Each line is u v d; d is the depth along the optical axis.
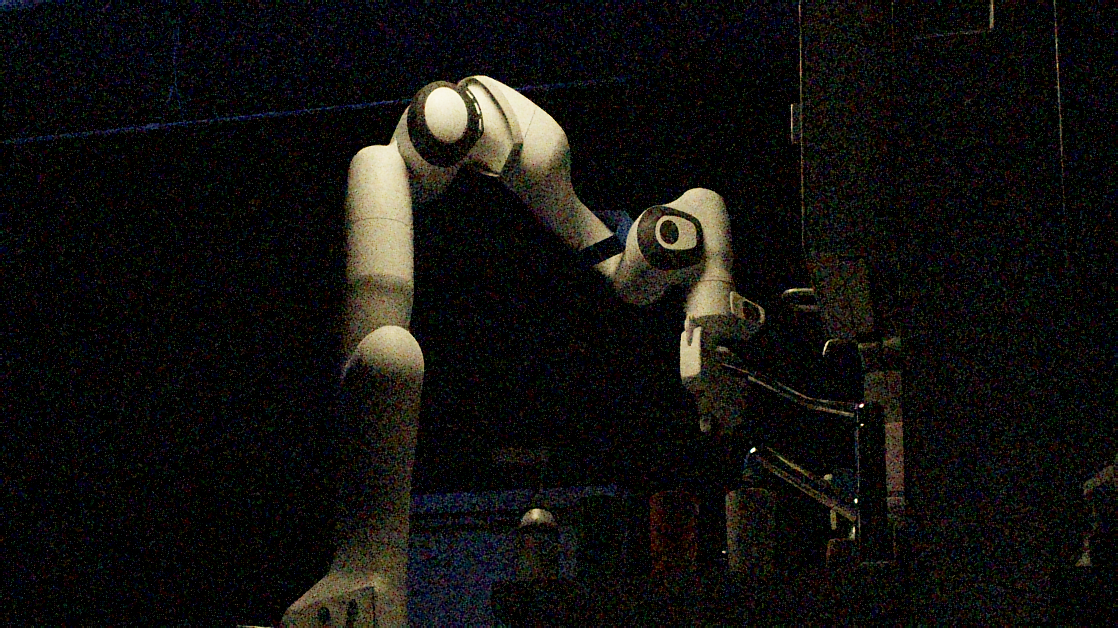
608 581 2.509
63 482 7.084
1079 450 2.370
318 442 6.883
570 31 6.528
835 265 2.580
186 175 7.121
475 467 6.721
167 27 6.582
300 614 2.821
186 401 7.046
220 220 7.043
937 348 2.446
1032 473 2.380
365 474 2.879
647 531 6.521
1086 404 2.382
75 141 6.192
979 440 2.405
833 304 2.704
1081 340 2.402
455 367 6.829
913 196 2.501
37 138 6.221
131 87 6.946
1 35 6.659
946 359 2.440
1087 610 1.792
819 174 2.581
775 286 6.624
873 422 2.773
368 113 5.970
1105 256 2.407
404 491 2.904
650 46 6.597
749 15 6.409
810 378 6.516
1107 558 1.804
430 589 5.957
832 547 2.470
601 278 3.245
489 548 5.967
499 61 6.713
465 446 6.749
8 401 7.219
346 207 3.009
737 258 6.599
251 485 6.738
